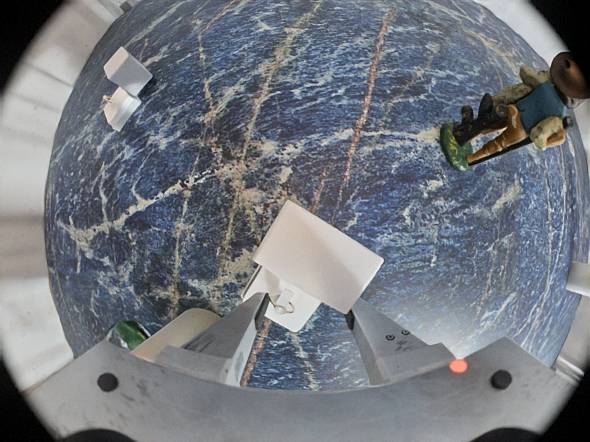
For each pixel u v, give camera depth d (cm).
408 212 13.5
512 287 12.7
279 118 13.8
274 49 13.6
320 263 8.2
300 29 13.3
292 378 14.6
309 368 14.4
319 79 13.5
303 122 13.7
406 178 13.4
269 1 13.2
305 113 13.7
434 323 13.6
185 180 14.5
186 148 14.4
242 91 13.9
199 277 14.7
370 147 13.5
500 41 10.2
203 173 14.4
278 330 14.5
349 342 14.1
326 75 13.4
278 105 13.8
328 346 14.3
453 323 13.5
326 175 13.8
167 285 15.0
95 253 15.8
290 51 13.5
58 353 14.2
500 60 11.0
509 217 12.6
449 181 13.1
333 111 13.6
